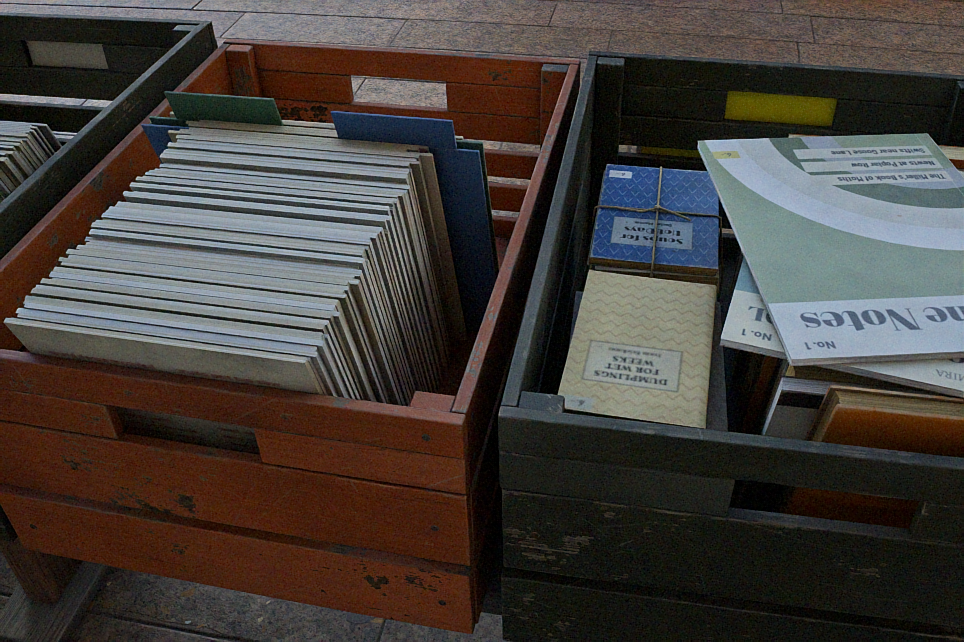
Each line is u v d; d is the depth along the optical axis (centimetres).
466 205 89.0
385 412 63.5
